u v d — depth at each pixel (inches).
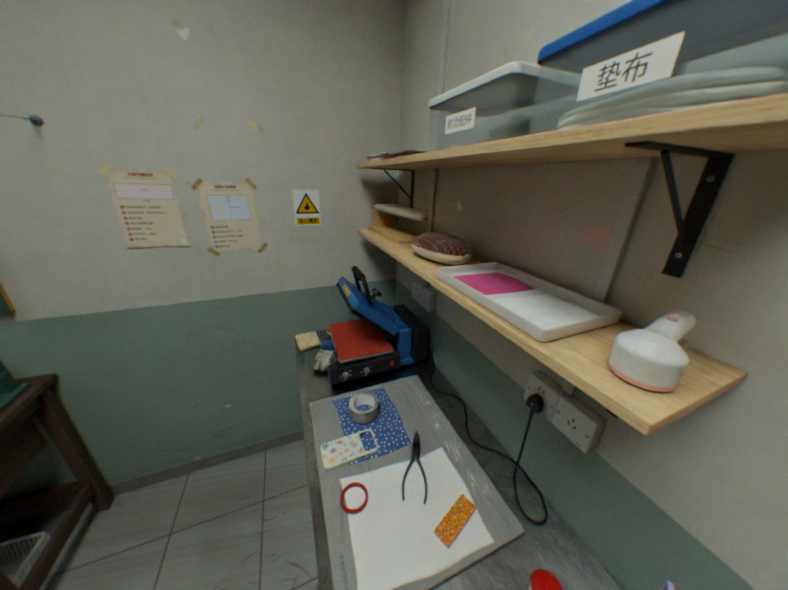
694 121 8.96
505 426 33.24
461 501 26.93
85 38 33.22
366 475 29.61
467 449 32.88
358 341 46.39
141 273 43.80
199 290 47.89
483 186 32.09
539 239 25.79
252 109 41.92
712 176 14.78
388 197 55.10
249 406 59.61
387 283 62.07
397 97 49.20
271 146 44.53
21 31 31.20
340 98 45.87
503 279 26.89
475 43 30.60
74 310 42.13
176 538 48.78
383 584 21.58
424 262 32.41
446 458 31.70
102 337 44.78
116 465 52.99
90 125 35.96
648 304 18.36
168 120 38.72
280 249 50.68
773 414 13.86
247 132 42.68
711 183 14.87
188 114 39.31
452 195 38.12
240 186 44.81
